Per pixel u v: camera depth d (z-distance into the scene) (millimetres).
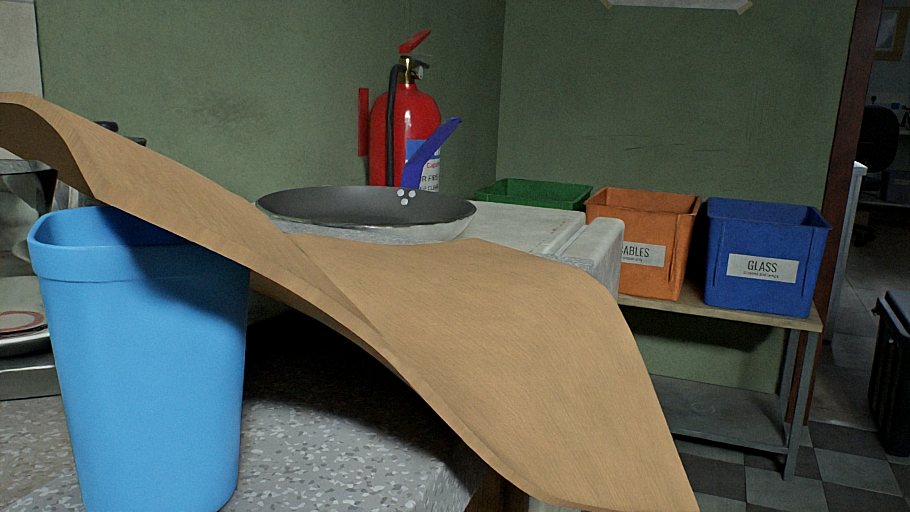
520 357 394
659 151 2321
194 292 215
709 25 2194
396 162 1441
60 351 214
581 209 2232
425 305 438
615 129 2351
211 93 1063
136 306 210
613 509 344
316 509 257
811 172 2191
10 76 751
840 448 2216
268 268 182
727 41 2187
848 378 2758
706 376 2431
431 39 1823
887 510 1900
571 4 2311
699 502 1896
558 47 2353
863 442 2261
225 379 232
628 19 2265
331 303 197
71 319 207
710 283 1982
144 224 261
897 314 2253
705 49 2212
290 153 1281
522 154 2470
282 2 1202
